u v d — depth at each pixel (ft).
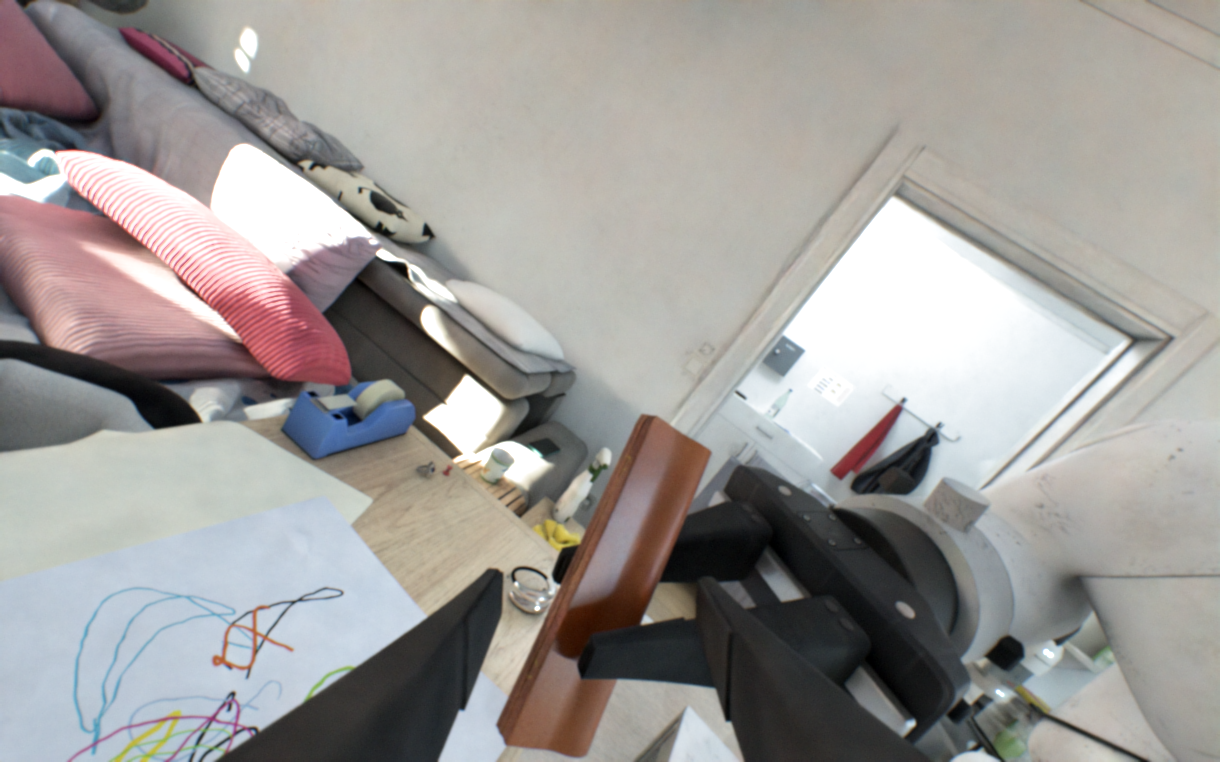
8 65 4.663
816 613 0.472
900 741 0.187
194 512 1.156
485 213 6.535
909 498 0.679
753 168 5.541
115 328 2.818
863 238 11.440
